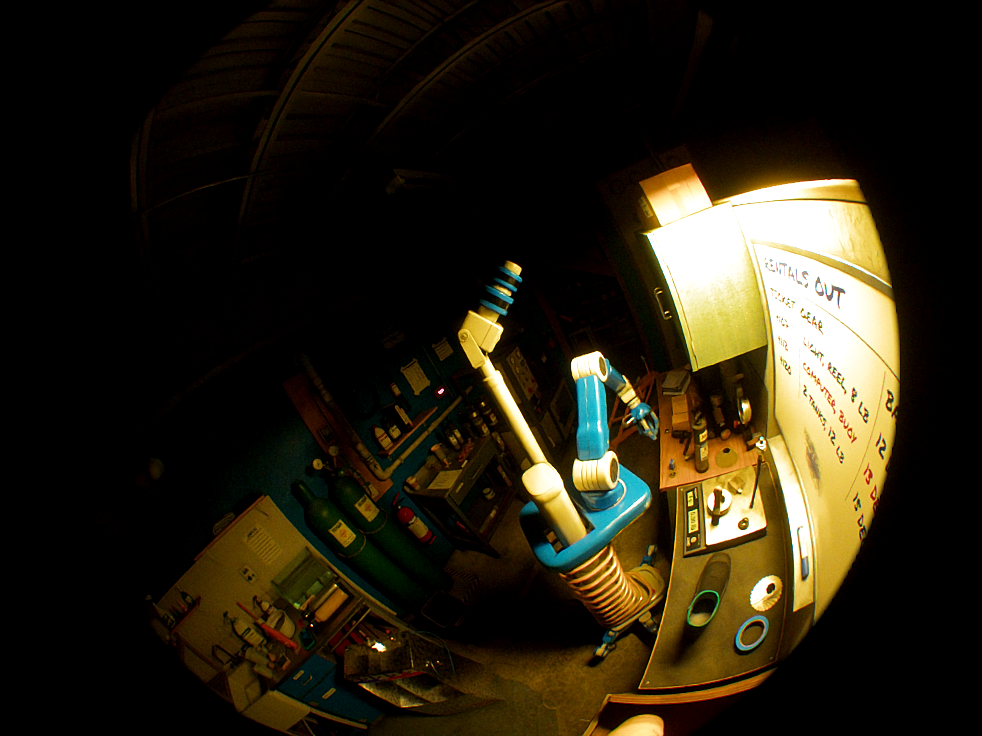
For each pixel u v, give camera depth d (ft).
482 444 7.385
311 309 6.934
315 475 5.393
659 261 1.931
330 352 6.615
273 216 4.548
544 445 8.724
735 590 0.977
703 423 2.437
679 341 8.220
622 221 7.651
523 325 9.791
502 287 2.265
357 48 1.590
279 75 1.199
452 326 10.475
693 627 0.816
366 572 4.781
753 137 4.933
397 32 1.563
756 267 1.350
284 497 4.610
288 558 4.040
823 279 0.434
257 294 5.617
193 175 1.591
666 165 5.785
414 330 9.093
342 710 1.443
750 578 0.942
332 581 3.684
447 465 7.142
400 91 3.081
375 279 9.009
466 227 11.146
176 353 3.454
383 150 4.943
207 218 2.750
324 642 2.392
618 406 10.152
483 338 2.318
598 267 9.251
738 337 1.755
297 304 6.571
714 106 4.807
